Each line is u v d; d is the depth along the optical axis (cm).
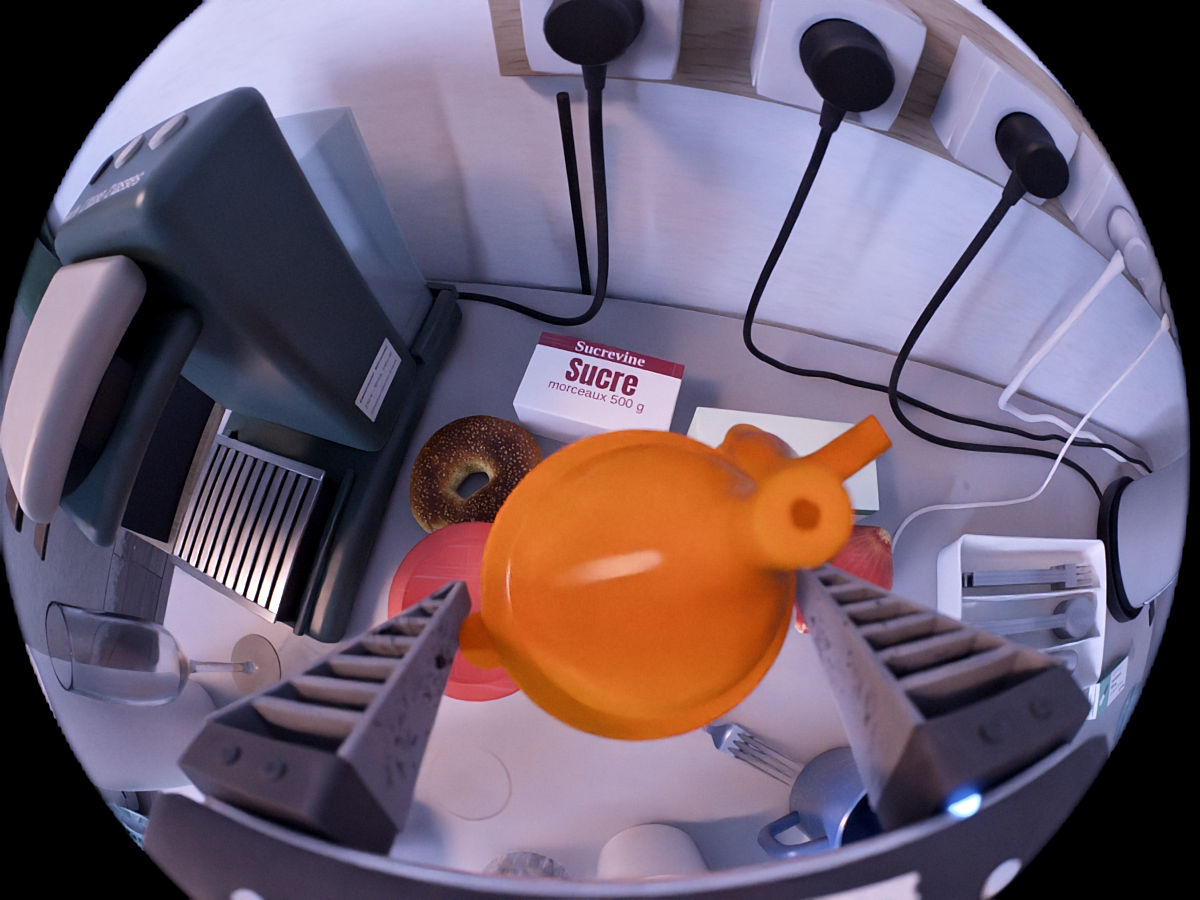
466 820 28.7
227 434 35.2
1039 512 35.0
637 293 44.3
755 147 26.9
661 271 40.8
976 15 10.1
